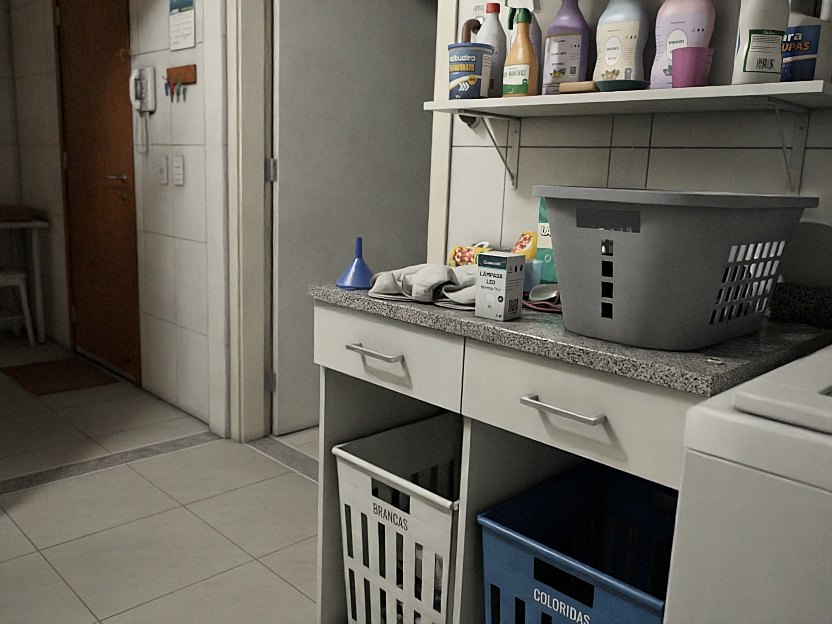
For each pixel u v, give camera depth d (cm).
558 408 112.0
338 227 310.6
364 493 160.7
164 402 344.6
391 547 156.9
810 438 71.8
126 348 372.6
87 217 391.1
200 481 260.4
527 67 154.8
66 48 386.8
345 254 315.9
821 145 134.1
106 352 392.4
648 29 150.2
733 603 78.9
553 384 116.1
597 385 110.3
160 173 322.6
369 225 323.0
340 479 166.5
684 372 98.5
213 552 213.1
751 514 76.5
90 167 380.8
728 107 139.0
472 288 140.3
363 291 152.1
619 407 108.0
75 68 381.0
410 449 183.1
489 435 137.5
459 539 138.2
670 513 162.7
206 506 241.6
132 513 234.5
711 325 111.2
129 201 348.0
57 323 443.2
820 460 71.0
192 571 202.6
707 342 112.4
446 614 147.4
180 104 304.8
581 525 161.4
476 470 136.4
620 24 149.5
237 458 282.3
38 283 434.5
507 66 158.2
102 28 351.9
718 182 148.4
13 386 359.0
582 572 118.9
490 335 122.5
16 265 462.4
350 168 310.0
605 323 113.4
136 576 198.9
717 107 139.8
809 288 136.4
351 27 298.1
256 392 298.4
